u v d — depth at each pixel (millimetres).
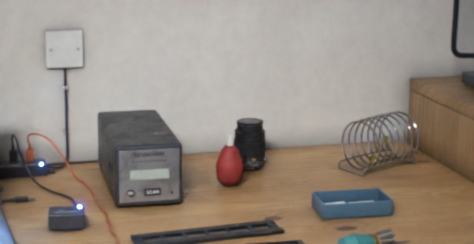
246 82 2195
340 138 2289
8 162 2023
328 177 2036
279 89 2220
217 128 2202
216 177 2025
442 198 1917
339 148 2245
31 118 2084
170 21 2117
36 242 1666
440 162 2176
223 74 2177
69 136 2115
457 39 2312
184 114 2173
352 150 2231
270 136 2240
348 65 2253
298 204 1871
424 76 2311
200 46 2148
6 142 2081
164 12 2109
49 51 2049
